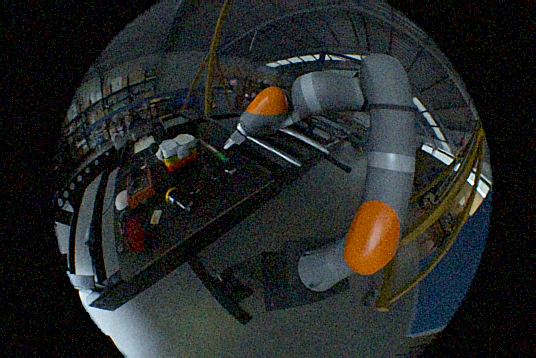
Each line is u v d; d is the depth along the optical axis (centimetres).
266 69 617.9
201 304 51.9
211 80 148.3
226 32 186.5
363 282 78.4
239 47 327.5
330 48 271.5
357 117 755.7
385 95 11.7
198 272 38.0
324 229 118.6
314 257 45.7
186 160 50.0
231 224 60.2
